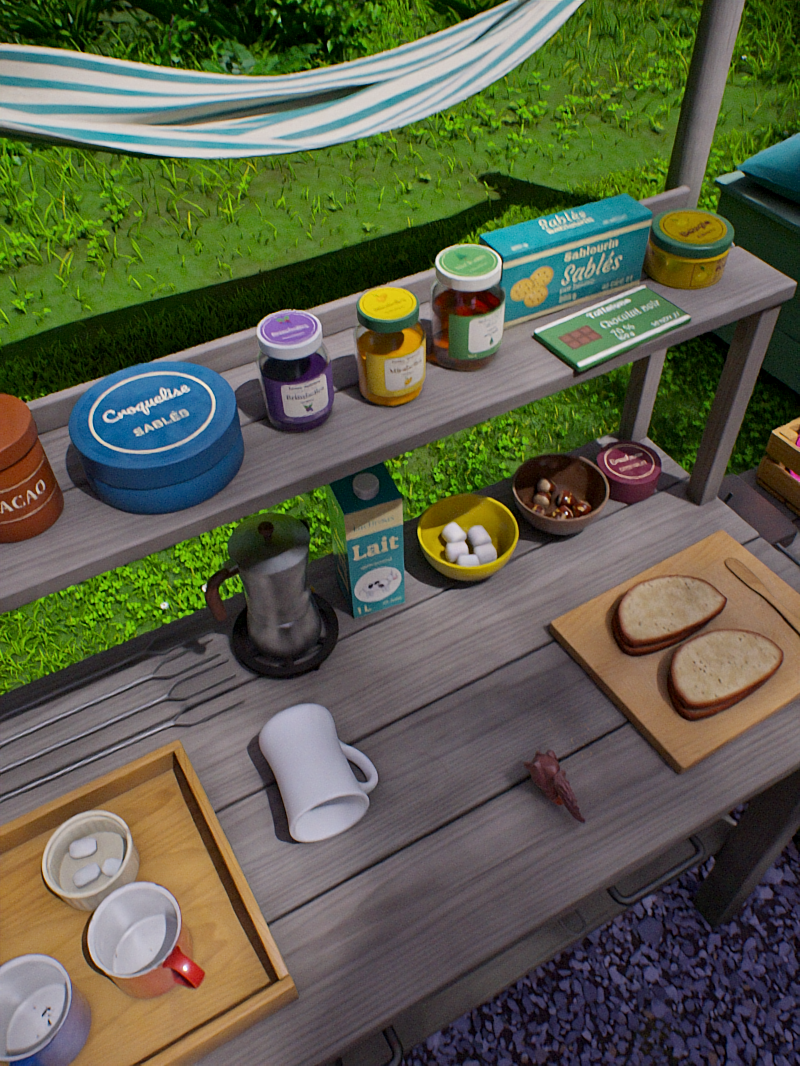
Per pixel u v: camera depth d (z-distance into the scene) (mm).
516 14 2492
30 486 760
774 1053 1516
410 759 1033
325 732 976
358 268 3200
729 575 1180
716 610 1108
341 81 2428
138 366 860
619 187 3543
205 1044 810
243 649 1122
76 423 805
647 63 4368
